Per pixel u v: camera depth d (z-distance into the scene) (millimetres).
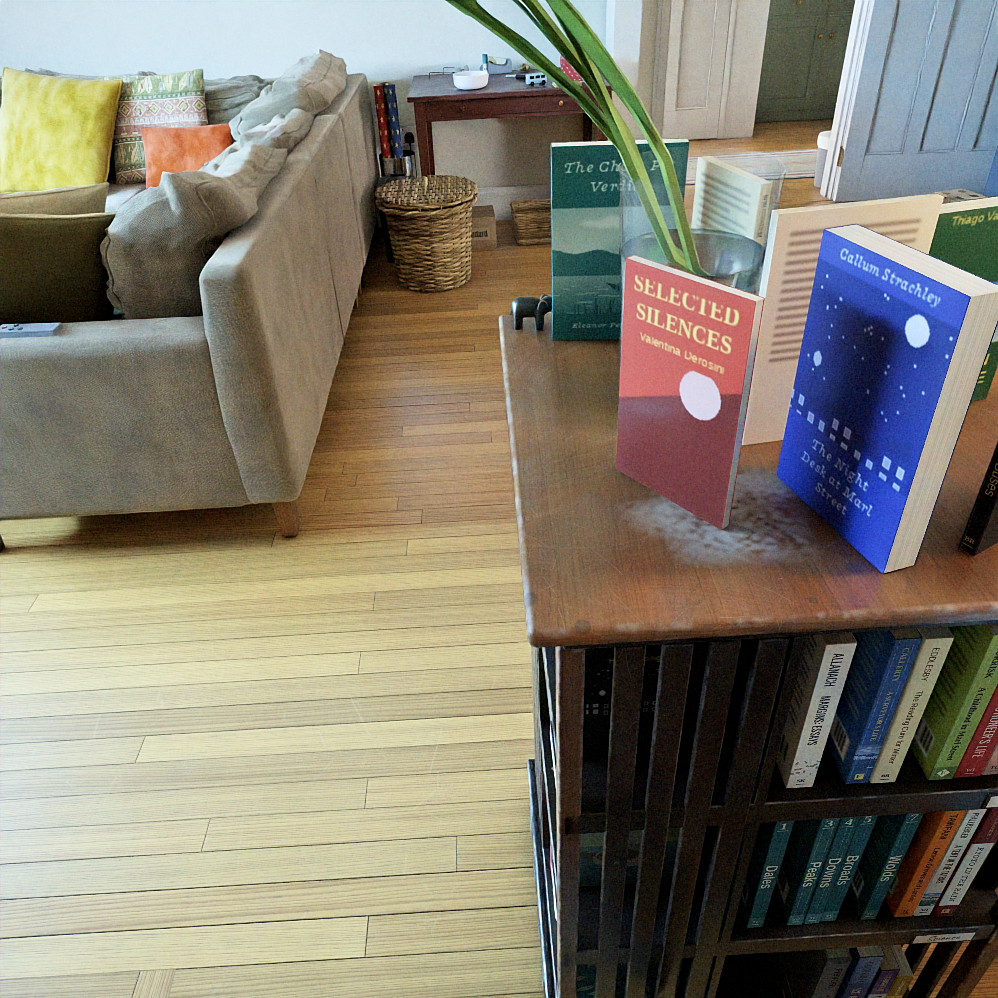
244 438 1906
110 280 1869
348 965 1252
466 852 1395
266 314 1812
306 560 2062
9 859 1424
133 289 1836
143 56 3820
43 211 1970
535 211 4087
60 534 2202
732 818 693
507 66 3800
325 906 1329
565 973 856
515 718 1624
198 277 1851
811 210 574
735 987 1078
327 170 2651
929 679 617
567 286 835
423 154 3572
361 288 3600
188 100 3484
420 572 2003
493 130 4073
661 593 542
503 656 1762
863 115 4033
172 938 1298
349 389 2816
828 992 931
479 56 3875
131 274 1813
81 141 3381
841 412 552
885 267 484
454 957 1254
